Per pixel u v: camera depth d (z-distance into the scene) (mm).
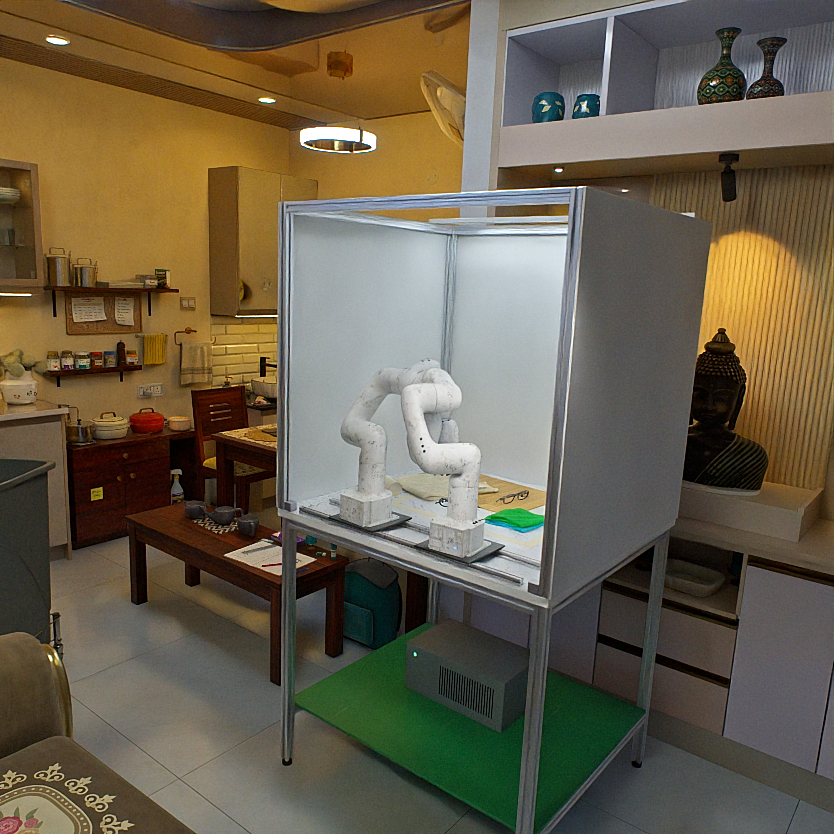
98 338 4501
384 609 3211
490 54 2775
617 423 1848
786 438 2655
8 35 3479
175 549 3303
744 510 2457
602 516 1865
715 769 2533
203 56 3660
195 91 4381
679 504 2594
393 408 2668
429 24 3069
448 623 2661
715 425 2543
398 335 2626
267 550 3150
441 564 1897
